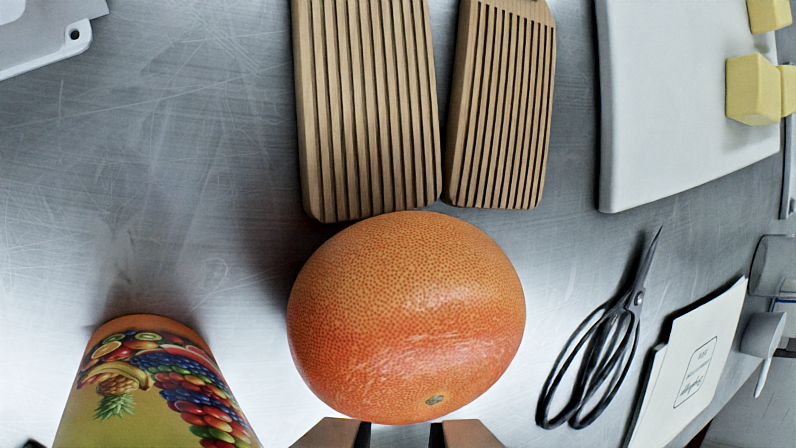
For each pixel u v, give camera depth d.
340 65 0.220
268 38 0.223
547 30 0.274
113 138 0.189
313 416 0.190
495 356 0.133
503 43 0.259
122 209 0.184
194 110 0.205
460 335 0.130
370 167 0.216
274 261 0.203
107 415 0.089
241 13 0.221
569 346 0.257
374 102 0.225
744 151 0.371
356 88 0.221
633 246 0.296
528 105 0.258
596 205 0.285
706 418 0.339
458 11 0.267
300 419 0.188
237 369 0.184
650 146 0.293
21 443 0.129
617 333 0.278
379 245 0.157
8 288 0.154
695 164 0.319
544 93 0.264
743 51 0.399
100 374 0.116
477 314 0.134
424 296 0.137
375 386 0.127
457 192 0.232
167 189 0.193
